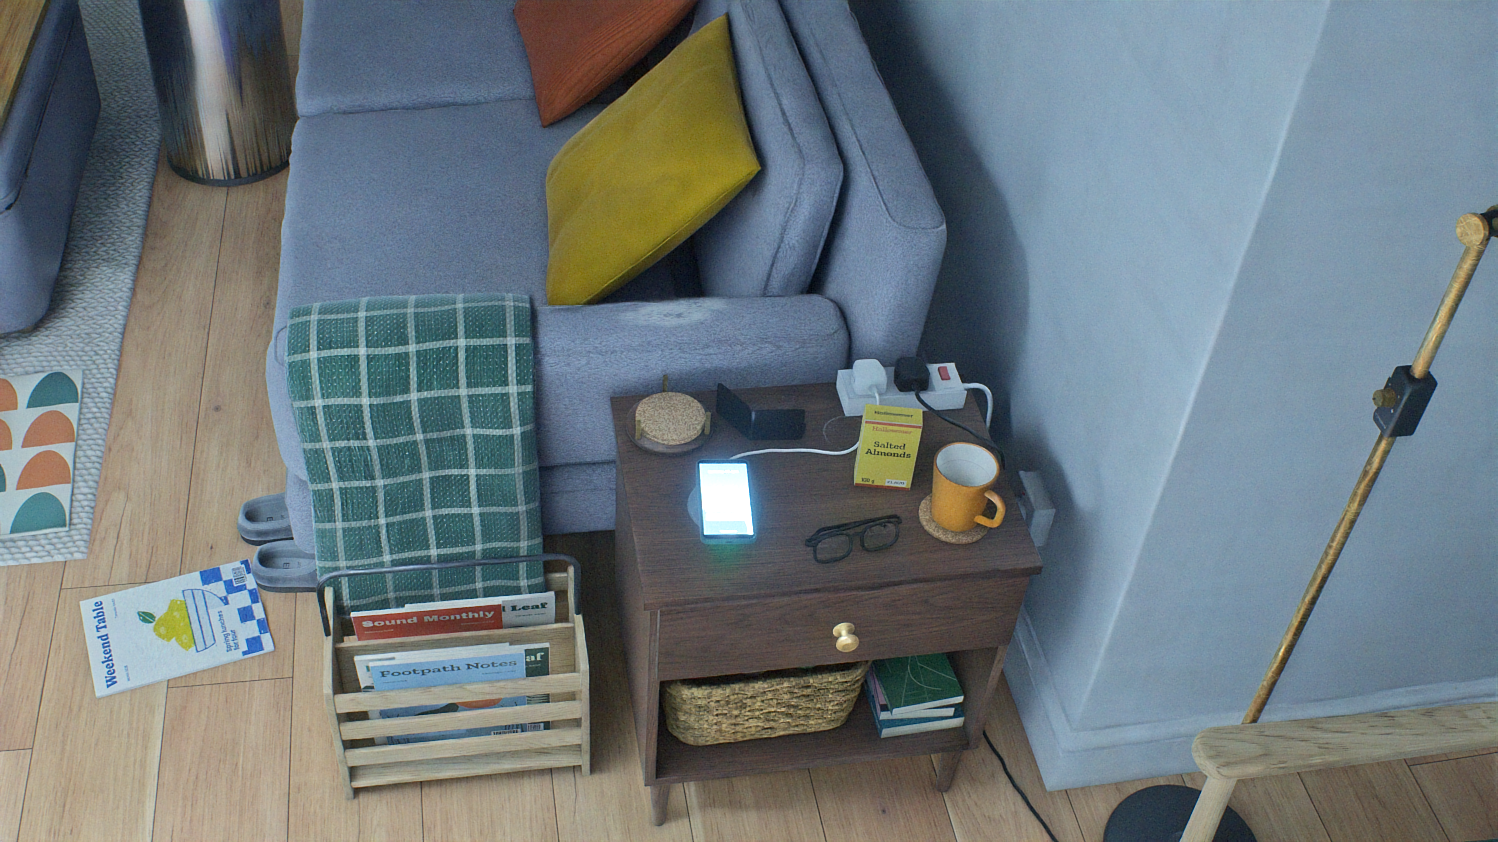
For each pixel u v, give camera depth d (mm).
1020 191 2358
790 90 2308
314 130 2773
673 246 2332
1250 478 1965
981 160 2525
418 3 3111
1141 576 2065
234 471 2738
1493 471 2059
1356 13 1493
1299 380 1853
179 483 2704
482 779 2310
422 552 2222
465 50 2984
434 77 2915
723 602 1894
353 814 2245
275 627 2487
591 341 2133
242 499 2689
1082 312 2154
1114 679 2226
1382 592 2208
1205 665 2248
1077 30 2092
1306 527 2062
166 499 2674
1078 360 2181
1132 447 2020
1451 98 1591
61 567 2539
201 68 3170
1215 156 1734
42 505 2619
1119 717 2300
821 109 2299
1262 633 2219
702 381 2186
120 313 3019
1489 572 2229
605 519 2341
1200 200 1778
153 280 3116
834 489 2040
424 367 2063
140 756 2283
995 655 2107
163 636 2445
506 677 2142
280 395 2074
